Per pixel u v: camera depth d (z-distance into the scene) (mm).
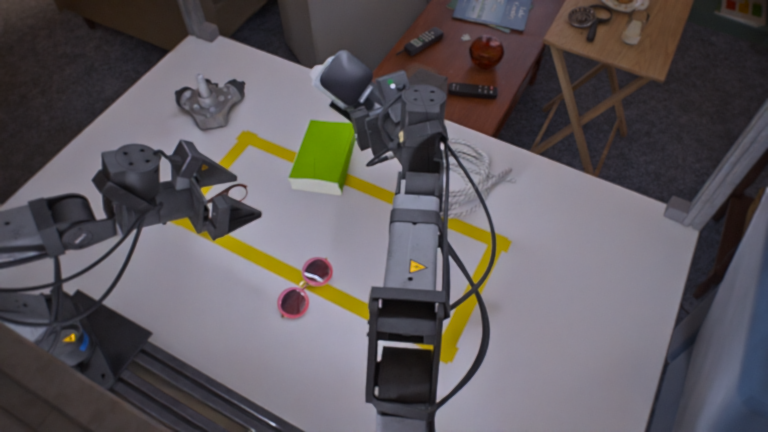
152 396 981
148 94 1441
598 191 1271
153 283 1142
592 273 1155
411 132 750
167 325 1091
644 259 1173
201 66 1499
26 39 2729
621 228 1216
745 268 1007
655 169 2276
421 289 613
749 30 2687
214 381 990
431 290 612
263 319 1099
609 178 2250
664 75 1623
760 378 753
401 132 769
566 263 1168
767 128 966
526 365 1048
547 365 1048
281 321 1097
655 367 1045
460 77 1963
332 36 2263
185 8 1497
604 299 1123
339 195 1264
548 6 2186
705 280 1881
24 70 2605
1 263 716
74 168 1307
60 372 216
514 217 1231
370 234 1207
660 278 1148
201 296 1126
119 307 1112
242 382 1030
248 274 1153
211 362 1051
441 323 588
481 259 1173
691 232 1210
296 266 1164
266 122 1386
